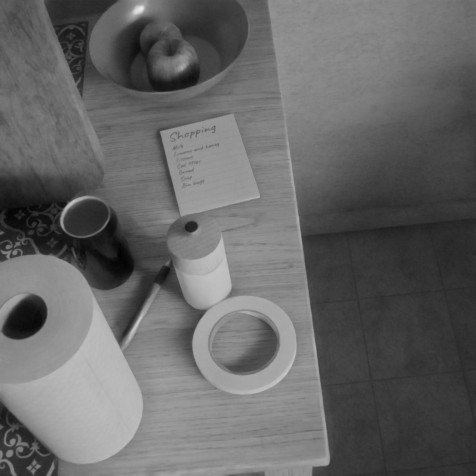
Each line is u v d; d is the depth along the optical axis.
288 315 0.860
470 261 1.713
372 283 1.706
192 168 0.986
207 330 0.845
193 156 0.997
